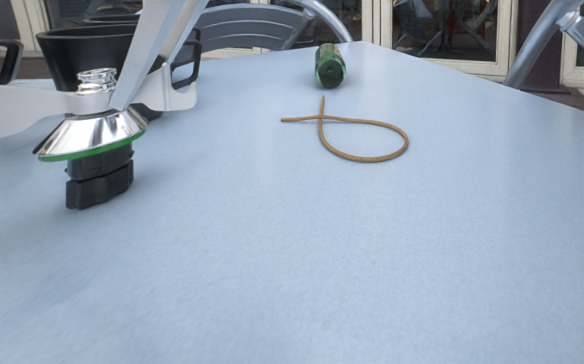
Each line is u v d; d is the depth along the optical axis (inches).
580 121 16.22
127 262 8.73
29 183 12.42
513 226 9.51
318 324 6.92
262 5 31.16
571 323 7.15
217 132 14.89
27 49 113.15
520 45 81.64
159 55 11.30
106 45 14.39
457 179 11.61
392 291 7.57
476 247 8.78
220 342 6.81
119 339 7.29
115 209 10.50
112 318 7.66
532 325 7.01
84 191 10.60
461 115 16.73
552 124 15.87
